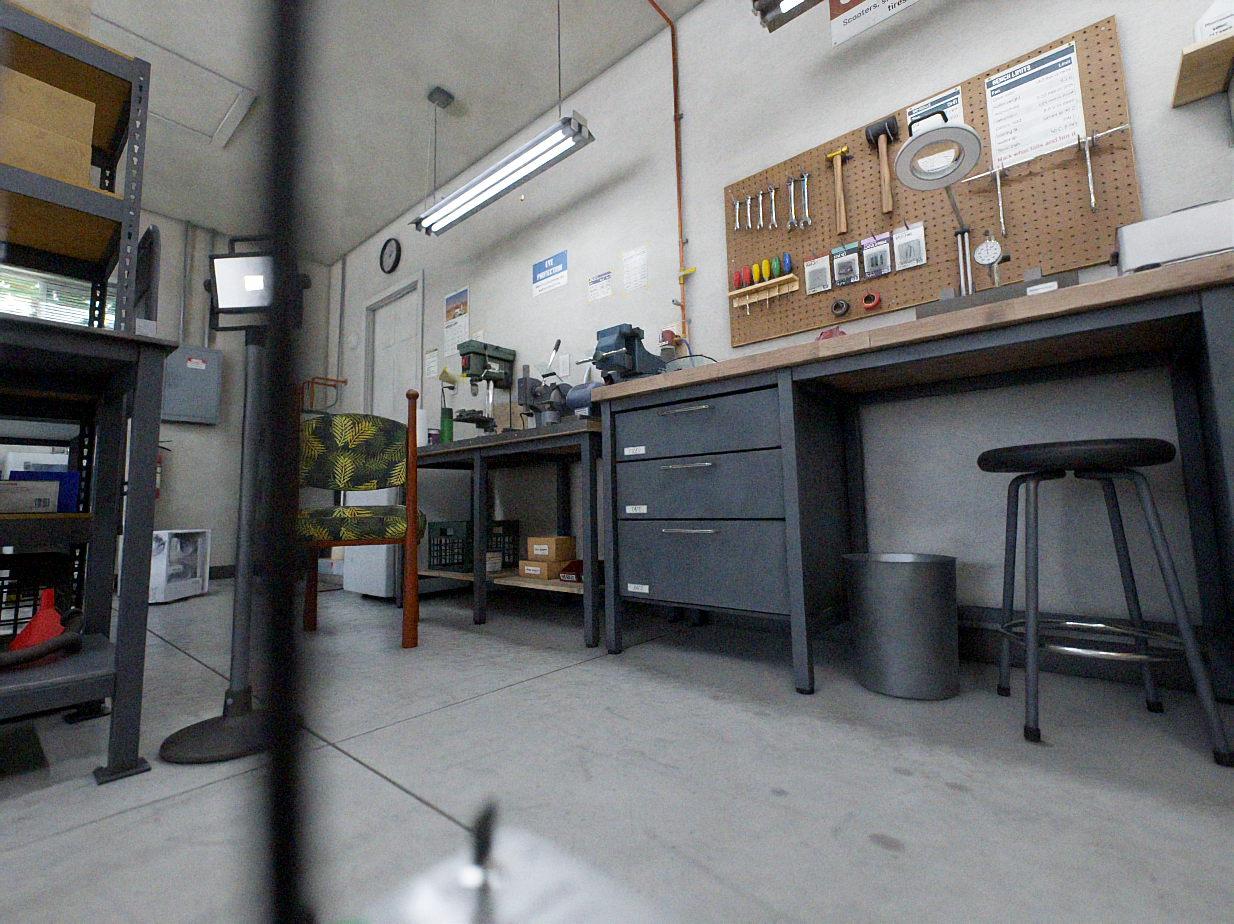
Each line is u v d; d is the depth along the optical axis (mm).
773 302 2138
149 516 1104
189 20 2525
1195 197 1416
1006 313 1151
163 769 1063
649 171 2627
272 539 91
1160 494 1422
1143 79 1496
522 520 3066
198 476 4184
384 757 1095
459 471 3277
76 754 1139
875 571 1402
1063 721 1200
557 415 2210
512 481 3146
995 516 1649
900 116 1877
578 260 2908
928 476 1772
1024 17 1684
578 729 1212
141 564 1088
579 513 2781
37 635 1223
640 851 779
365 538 2023
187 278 4238
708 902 676
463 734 1199
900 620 1364
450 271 3723
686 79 2518
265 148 99
